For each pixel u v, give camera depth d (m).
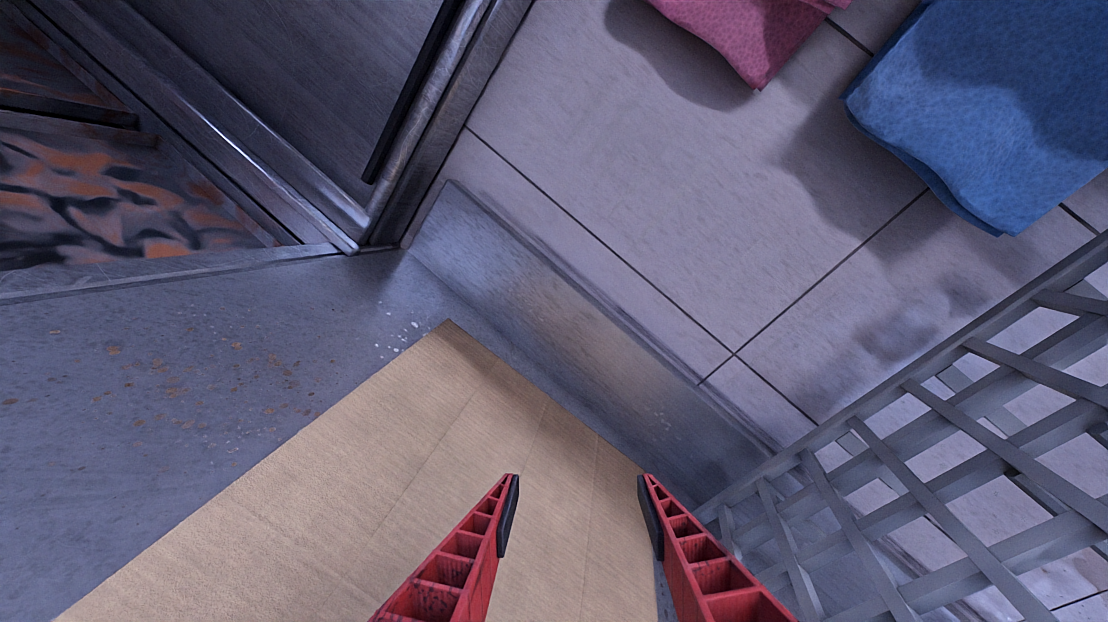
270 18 0.374
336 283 0.316
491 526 0.103
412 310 0.354
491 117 0.390
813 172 0.325
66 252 0.276
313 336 0.261
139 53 0.410
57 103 0.361
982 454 0.200
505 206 0.412
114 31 0.411
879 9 0.286
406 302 0.358
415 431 0.249
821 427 0.302
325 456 0.201
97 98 0.416
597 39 0.344
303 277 0.297
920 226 0.315
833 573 0.394
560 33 0.351
